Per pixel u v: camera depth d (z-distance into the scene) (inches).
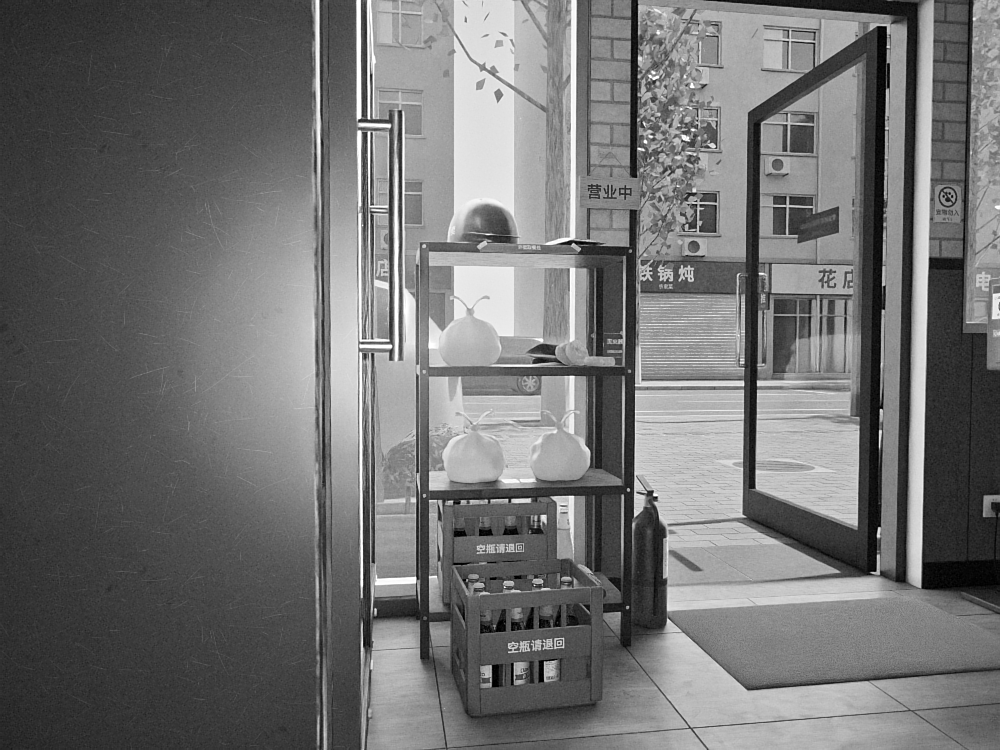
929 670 84.23
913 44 114.95
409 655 88.93
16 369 35.95
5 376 35.88
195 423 37.31
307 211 37.79
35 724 36.64
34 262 35.90
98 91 36.08
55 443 36.33
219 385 37.43
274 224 37.56
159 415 37.03
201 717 37.85
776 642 92.23
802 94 140.97
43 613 36.52
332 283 38.11
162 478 37.16
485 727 71.88
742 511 164.07
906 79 114.97
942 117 112.26
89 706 37.00
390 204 39.67
